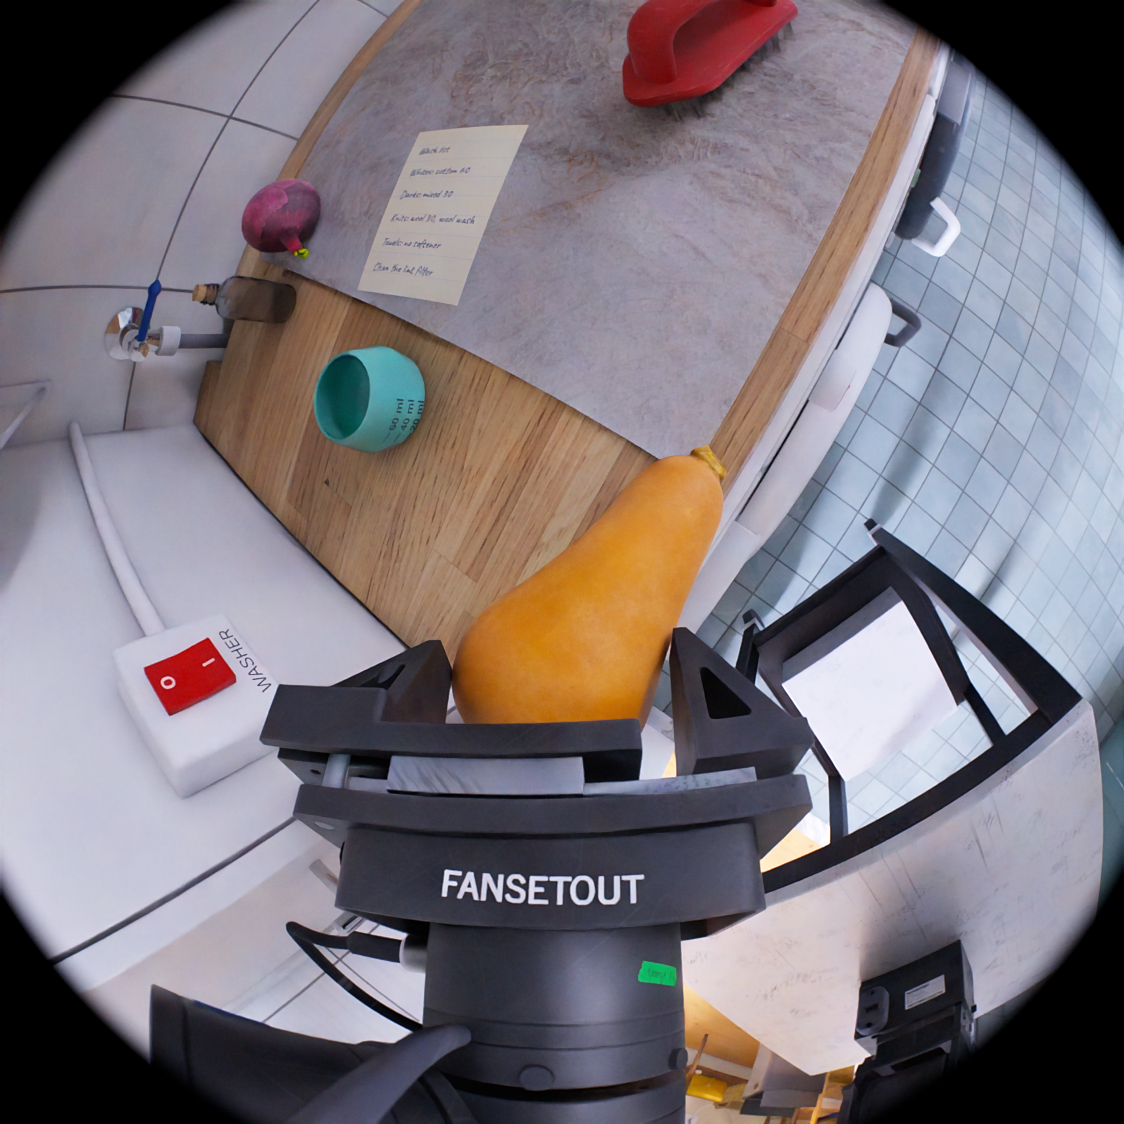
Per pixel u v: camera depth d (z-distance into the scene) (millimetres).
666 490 150
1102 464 620
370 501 360
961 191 638
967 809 198
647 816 81
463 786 91
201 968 168
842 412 406
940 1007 149
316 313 354
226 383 430
